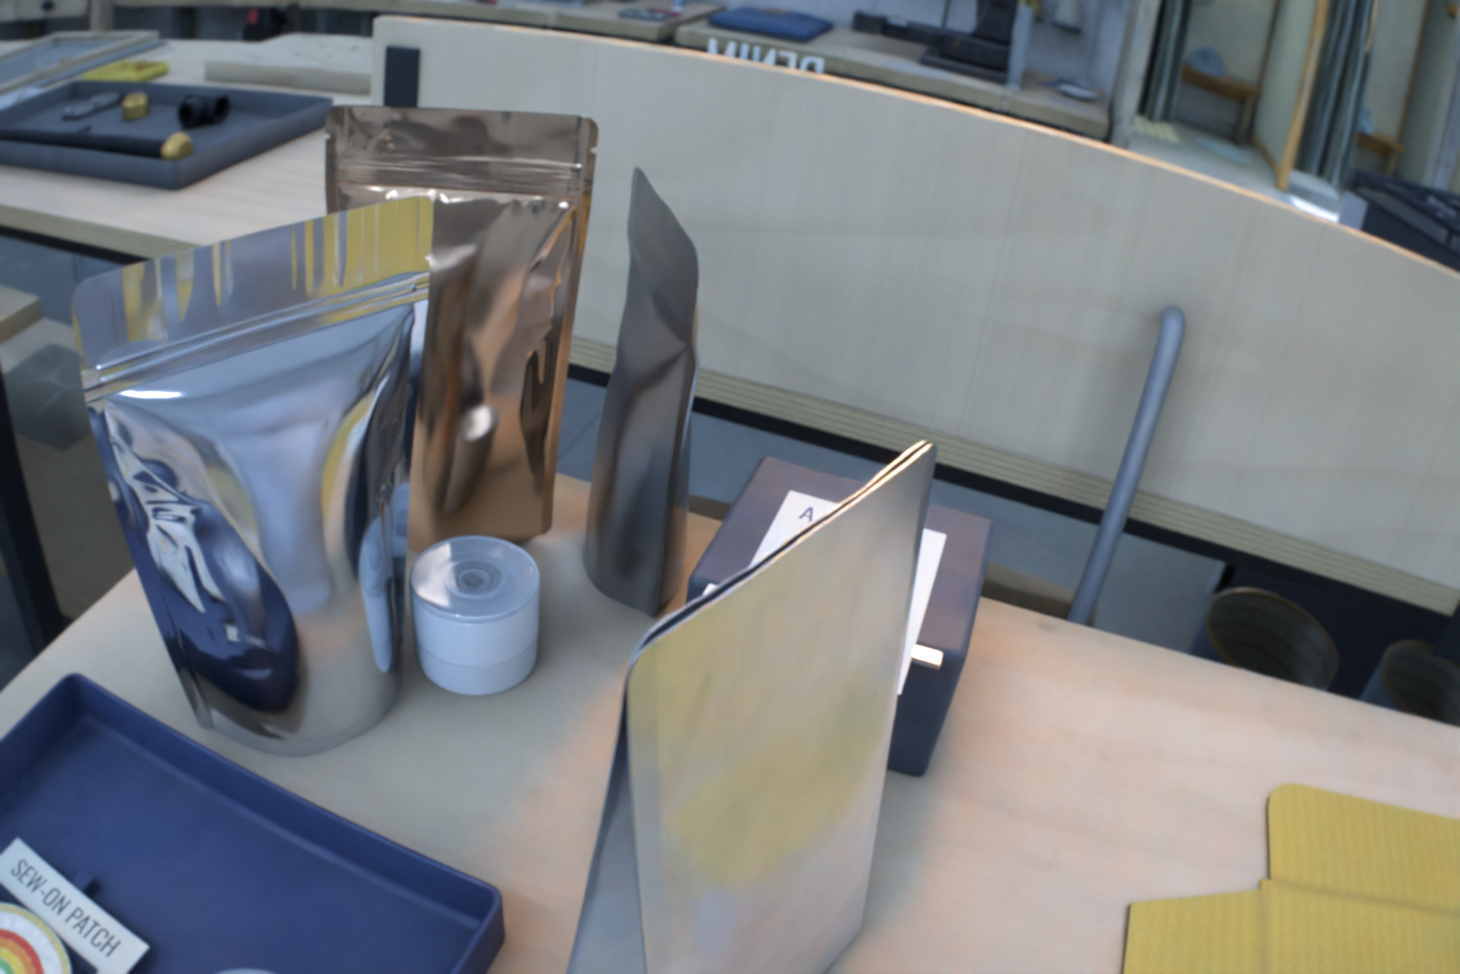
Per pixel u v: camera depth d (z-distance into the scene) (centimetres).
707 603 23.4
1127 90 223.3
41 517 136.8
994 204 64.9
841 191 67.7
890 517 29.4
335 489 40.2
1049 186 63.2
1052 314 67.2
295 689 41.4
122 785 38.8
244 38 317.9
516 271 49.0
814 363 74.4
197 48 145.4
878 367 73.0
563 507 61.0
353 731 44.2
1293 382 63.5
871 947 38.9
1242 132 662.3
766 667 26.5
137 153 91.5
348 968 34.4
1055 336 67.8
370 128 45.8
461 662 46.6
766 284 72.6
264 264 35.6
